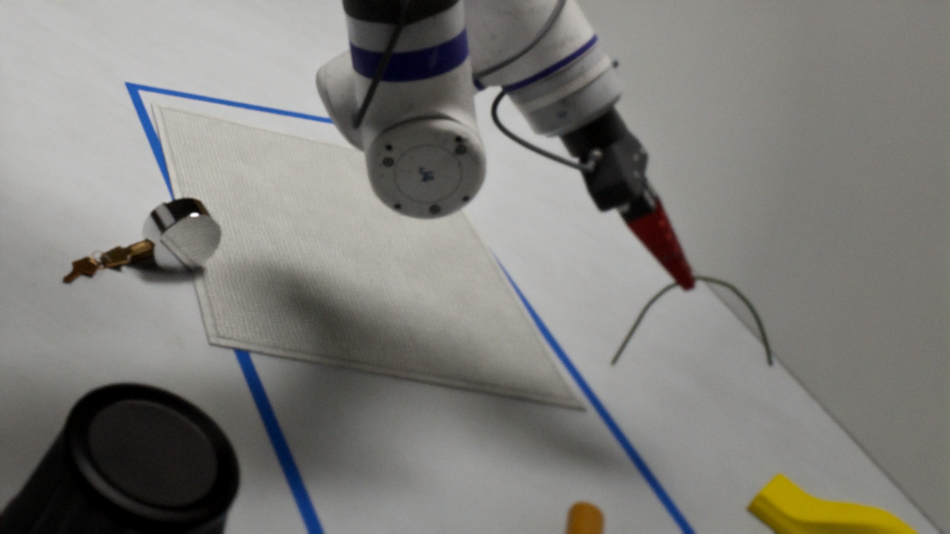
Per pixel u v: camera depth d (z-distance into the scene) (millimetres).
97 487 714
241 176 1411
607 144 1107
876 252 1349
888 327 1319
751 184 1524
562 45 1090
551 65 1091
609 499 1101
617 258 1543
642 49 1747
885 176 1356
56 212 1226
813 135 1453
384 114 995
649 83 1721
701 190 1597
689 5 1677
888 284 1329
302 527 946
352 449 1048
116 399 790
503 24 1098
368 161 1004
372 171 1001
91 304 1111
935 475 1242
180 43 1703
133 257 1183
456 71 980
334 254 1322
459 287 1346
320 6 2026
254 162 1452
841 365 1363
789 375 1416
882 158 1363
